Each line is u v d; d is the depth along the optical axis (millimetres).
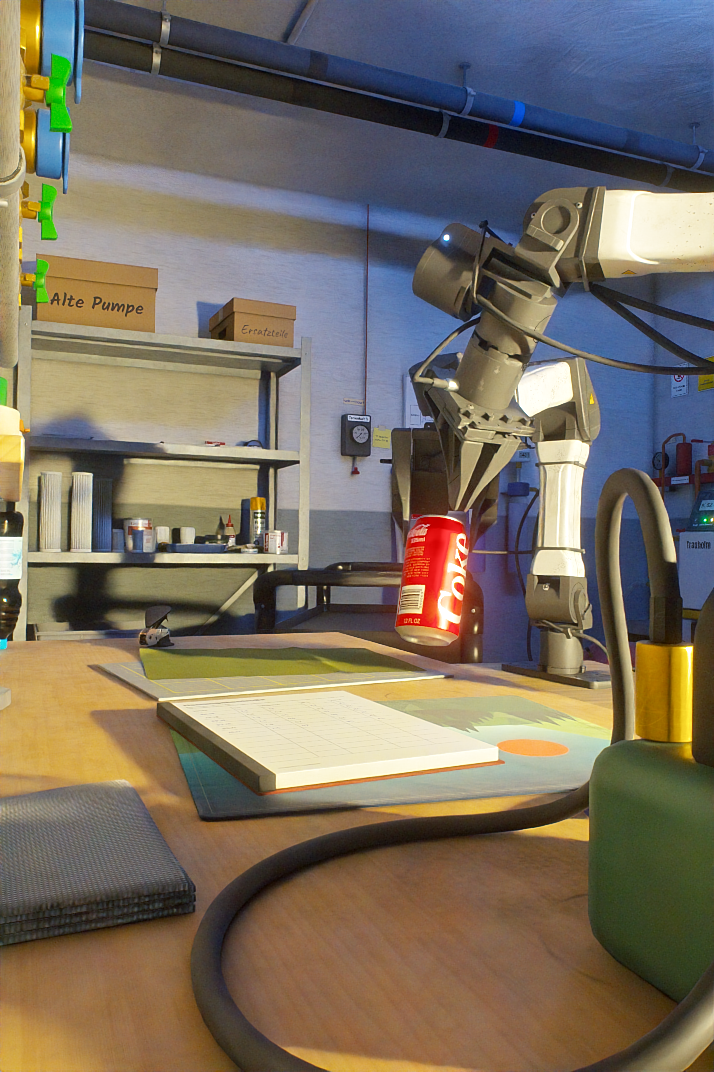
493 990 246
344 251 3261
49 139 964
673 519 3704
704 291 3557
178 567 3012
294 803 414
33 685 756
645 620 3747
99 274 2575
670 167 2724
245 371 3091
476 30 2164
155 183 2988
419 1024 228
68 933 277
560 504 1191
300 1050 215
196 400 3038
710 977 187
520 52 2256
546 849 361
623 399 3768
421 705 674
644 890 240
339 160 2909
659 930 234
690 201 656
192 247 3035
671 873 230
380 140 2764
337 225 3250
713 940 216
